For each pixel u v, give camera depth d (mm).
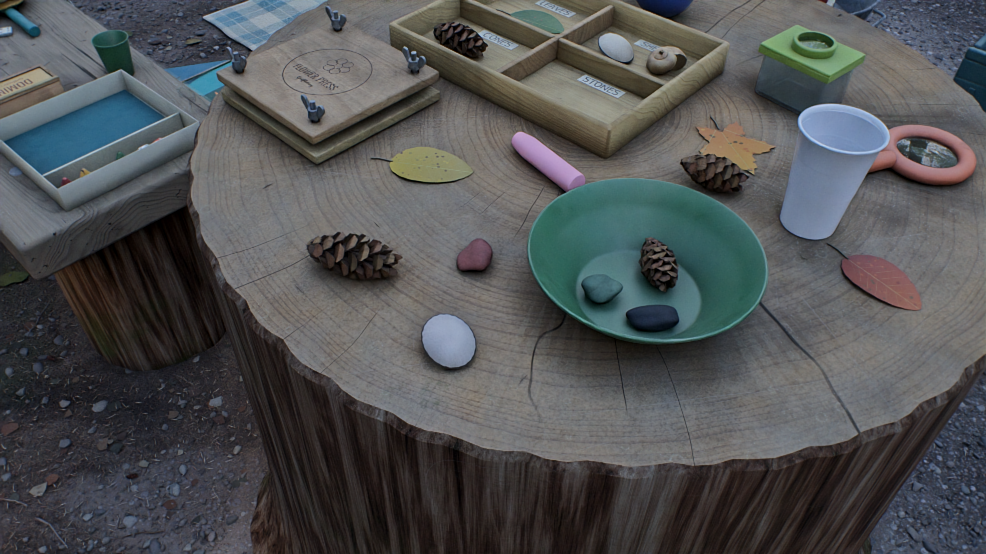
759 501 624
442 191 808
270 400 774
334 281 715
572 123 854
